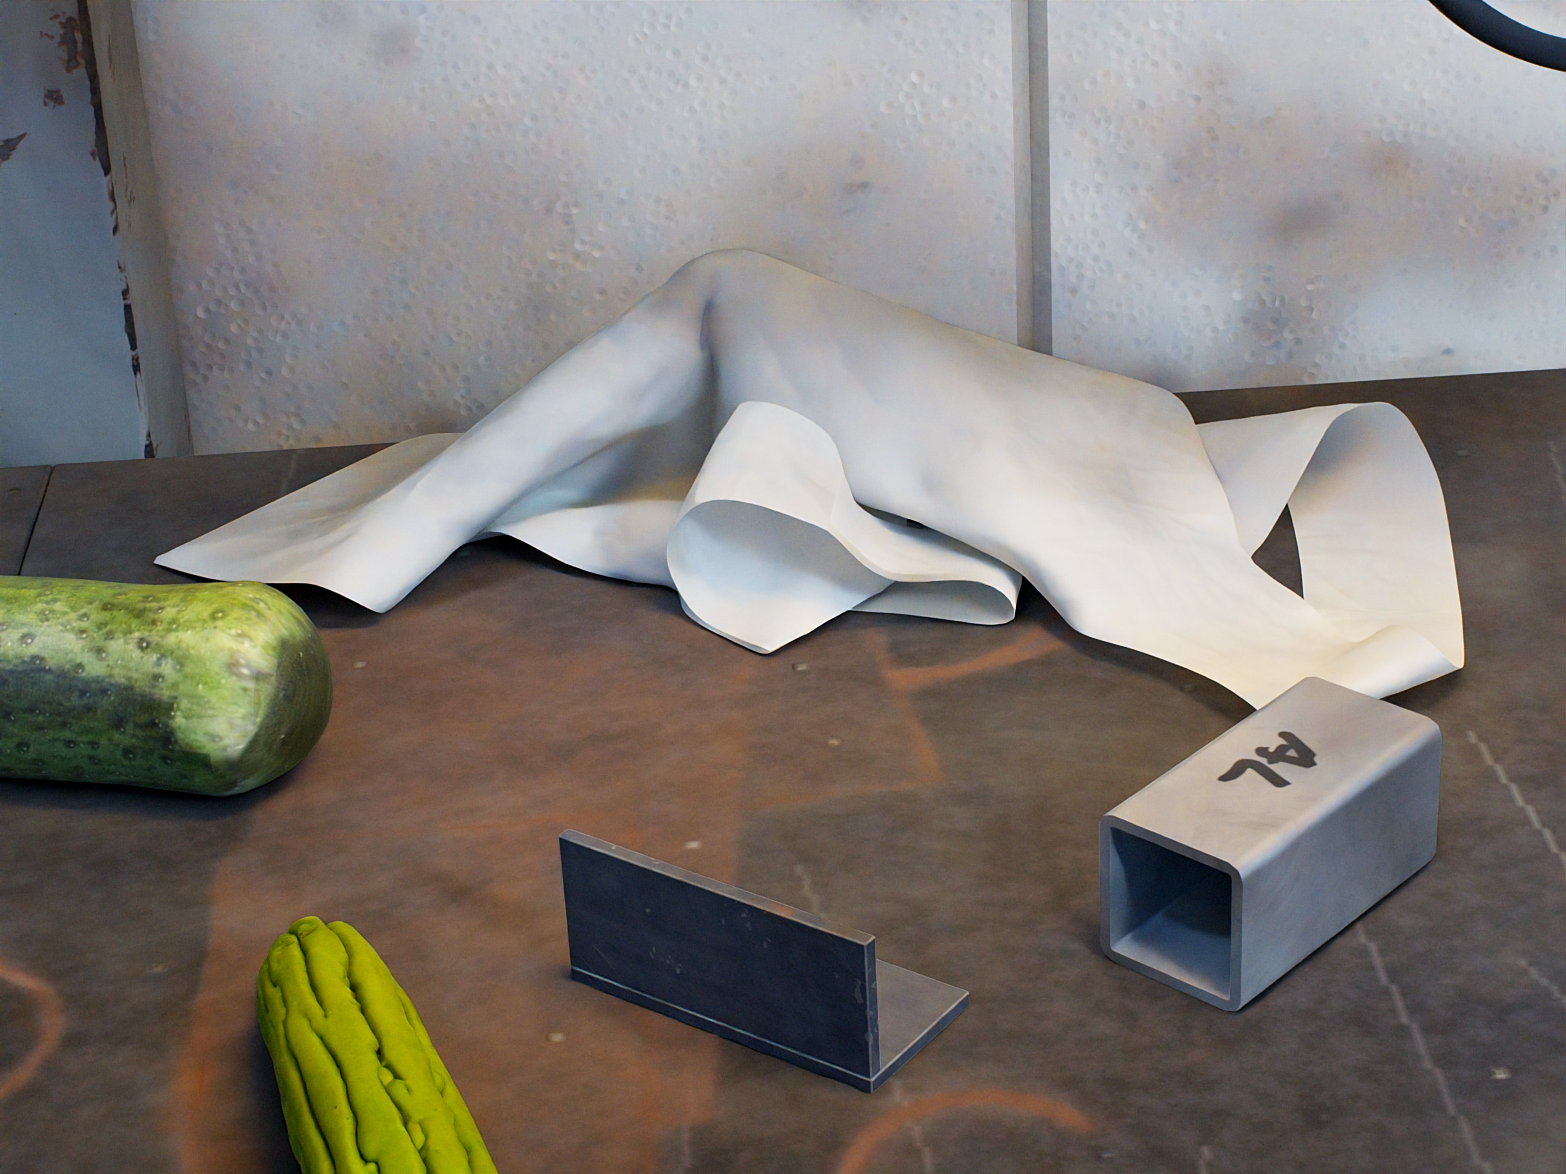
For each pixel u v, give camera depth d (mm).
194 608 861
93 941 823
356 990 743
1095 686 907
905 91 1122
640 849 847
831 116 1124
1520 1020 765
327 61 1108
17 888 845
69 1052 782
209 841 861
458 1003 792
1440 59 1125
